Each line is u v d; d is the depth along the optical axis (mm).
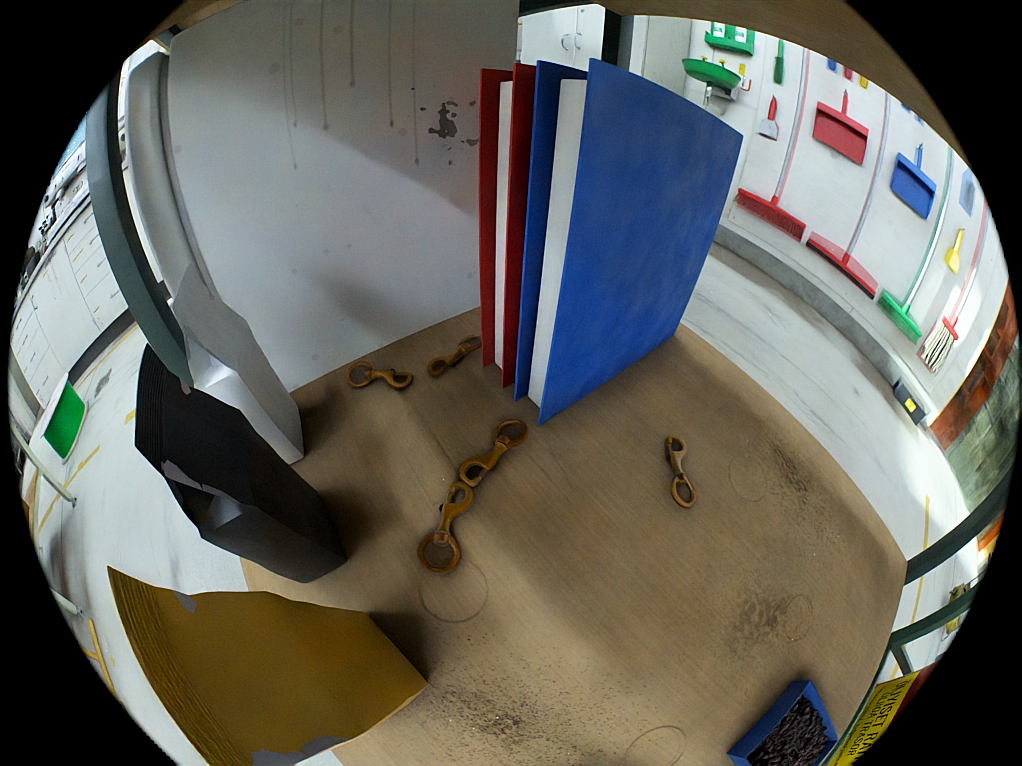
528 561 242
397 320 464
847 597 164
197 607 55
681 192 221
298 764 123
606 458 312
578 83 122
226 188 188
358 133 249
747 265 1294
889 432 590
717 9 100
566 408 353
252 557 139
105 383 553
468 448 314
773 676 136
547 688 167
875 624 113
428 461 301
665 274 301
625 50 267
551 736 136
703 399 370
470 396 358
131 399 533
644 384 383
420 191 350
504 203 232
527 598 221
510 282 266
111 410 480
